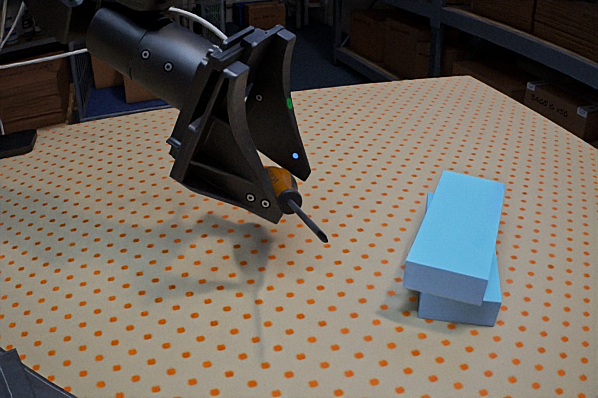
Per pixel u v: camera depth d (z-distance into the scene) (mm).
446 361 338
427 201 476
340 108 752
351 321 376
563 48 1608
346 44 3980
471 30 1993
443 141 655
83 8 357
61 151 633
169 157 613
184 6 4589
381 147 636
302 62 3509
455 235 383
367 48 3088
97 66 2462
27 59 2485
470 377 324
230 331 366
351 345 354
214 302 393
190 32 367
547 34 1679
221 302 393
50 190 543
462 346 350
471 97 809
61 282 406
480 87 858
